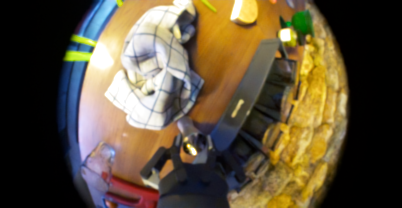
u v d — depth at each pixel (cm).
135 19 12.1
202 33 18.6
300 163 20.5
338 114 11.8
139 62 11.5
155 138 21.9
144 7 11.8
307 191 12.6
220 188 9.0
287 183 21.1
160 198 6.6
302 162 20.2
